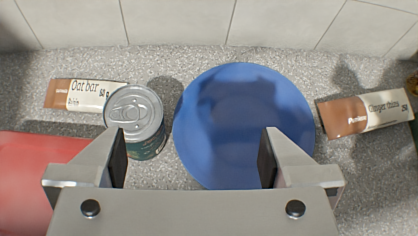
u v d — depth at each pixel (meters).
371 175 0.441
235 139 0.437
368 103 0.418
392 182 0.440
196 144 0.427
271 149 0.132
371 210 0.422
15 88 0.440
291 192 0.094
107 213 0.085
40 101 0.437
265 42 0.488
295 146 0.131
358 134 0.463
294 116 0.452
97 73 0.460
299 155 0.126
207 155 0.424
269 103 0.460
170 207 0.088
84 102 0.420
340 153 0.450
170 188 0.413
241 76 0.465
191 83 0.445
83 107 0.421
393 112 0.422
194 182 0.418
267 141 0.136
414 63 0.529
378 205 0.425
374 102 0.420
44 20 0.396
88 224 0.081
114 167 0.123
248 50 0.495
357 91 0.490
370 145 0.459
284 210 0.088
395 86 0.503
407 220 0.419
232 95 0.459
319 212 0.087
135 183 0.411
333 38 0.472
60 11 0.383
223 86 0.460
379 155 0.454
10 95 0.435
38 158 0.349
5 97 0.433
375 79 0.503
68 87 0.425
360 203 0.425
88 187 0.092
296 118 0.451
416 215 0.423
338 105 0.427
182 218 0.085
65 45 0.465
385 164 0.450
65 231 0.077
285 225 0.083
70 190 0.090
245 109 0.454
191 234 0.081
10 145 0.349
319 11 0.409
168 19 0.426
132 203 0.088
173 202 0.090
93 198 0.089
